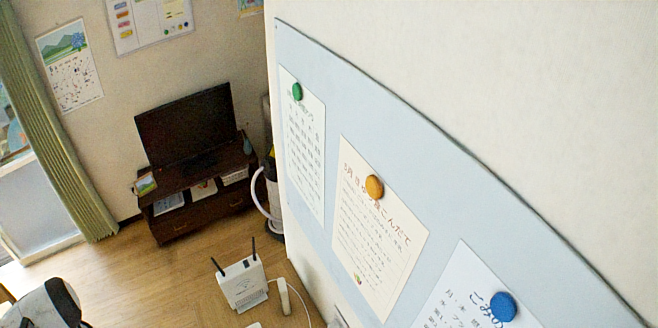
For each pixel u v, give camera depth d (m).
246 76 2.265
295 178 0.694
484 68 0.199
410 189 0.320
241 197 2.316
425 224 0.311
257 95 2.415
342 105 0.406
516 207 0.195
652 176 0.092
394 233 0.372
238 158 2.198
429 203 0.296
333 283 0.694
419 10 0.240
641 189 0.099
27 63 1.054
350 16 0.337
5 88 0.991
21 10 0.962
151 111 1.700
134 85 1.733
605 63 0.109
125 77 1.662
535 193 0.181
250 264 0.853
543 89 0.156
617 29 0.096
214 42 1.962
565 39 0.130
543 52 0.148
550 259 0.169
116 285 1.740
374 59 0.323
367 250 0.458
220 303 0.927
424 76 0.262
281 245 2.197
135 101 1.792
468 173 0.237
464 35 0.206
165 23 1.662
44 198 1.587
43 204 1.596
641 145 0.097
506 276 0.215
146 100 1.846
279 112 0.668
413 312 0.378
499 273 0.222
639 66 0.089
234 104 2.328
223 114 2.057
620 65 0.100
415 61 0.267
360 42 0.336
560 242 0.159
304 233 0.792
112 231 2.114
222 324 0.868
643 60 0.086
